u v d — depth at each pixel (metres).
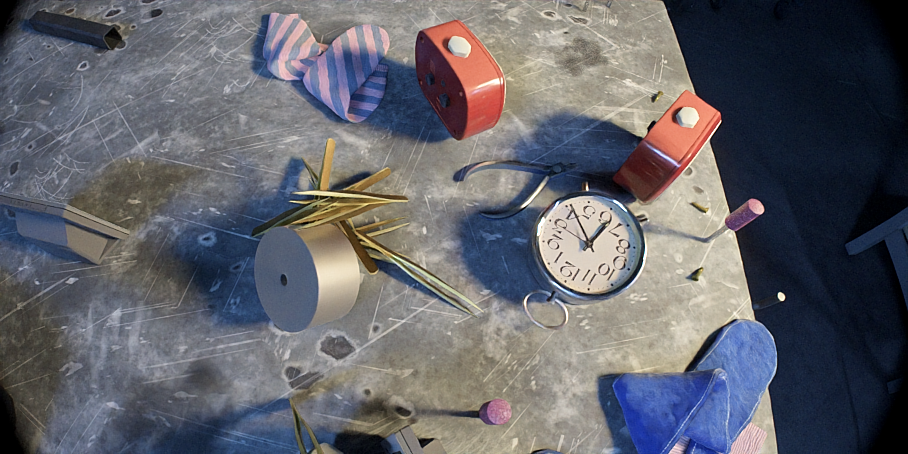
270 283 0.333
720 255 0.427
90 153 0.426
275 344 0.355
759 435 0.339
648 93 0.526
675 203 0.452
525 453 0.331
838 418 1.107
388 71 0.507
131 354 0.339
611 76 0.534
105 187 0.409
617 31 0.578
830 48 1.963
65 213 0.303
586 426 0.343
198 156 0.434
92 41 0.488
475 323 0.376
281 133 0.454
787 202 1.460
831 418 1.107
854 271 1.348
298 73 0.488
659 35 0.583
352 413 0.335
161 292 0.366
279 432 0.324
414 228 0.414
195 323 0.356
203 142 0.442
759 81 1.755
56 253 0.360
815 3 2.165
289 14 0.540
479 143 0.468
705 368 0.365
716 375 0.330
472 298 0.387
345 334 0.363
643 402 0.335
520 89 0.510
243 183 0.423
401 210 0.422
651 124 0.430
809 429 1.091
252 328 0.359
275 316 0.332
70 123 0.442
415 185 0.437
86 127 0.441
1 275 0.355
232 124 0.455
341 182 0.432
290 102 0.475
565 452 0.333
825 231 1.416
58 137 0.432
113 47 0.498
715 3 1.939
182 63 0.493
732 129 1.600
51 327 0.340
